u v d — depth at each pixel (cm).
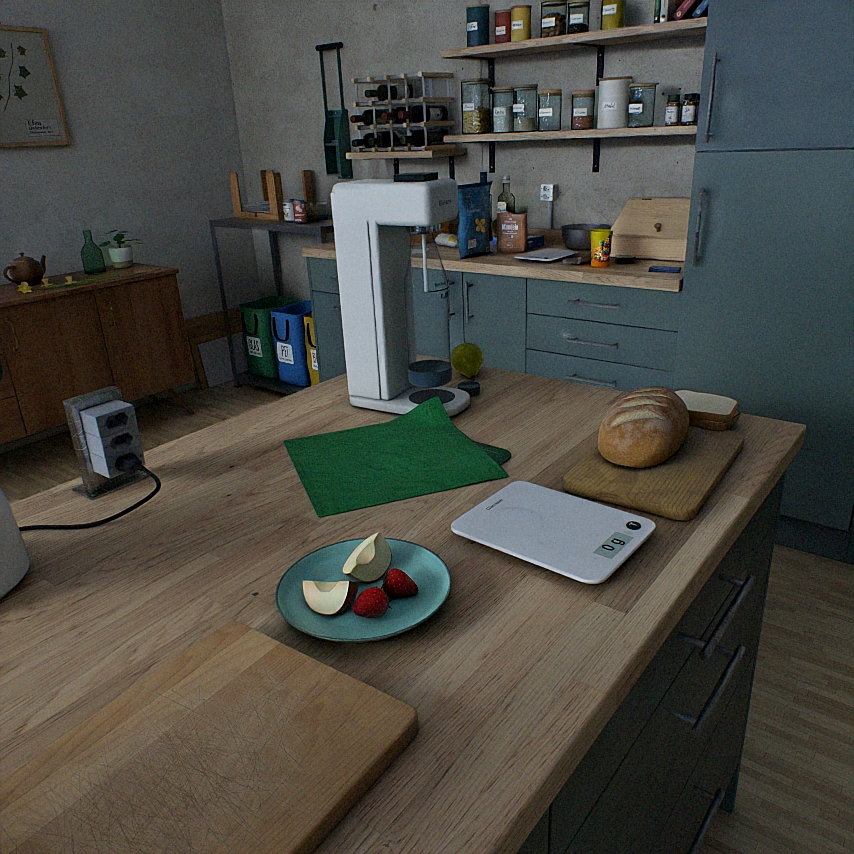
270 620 80.7
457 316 303.8
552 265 272.0
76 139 361.2
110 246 385.3
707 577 90.1
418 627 78.4
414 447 121.6
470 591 84.0
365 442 125.2
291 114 402.5
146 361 367.1
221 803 56.4
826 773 167.1
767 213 217.4
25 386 323.1
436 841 55.0
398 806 57.9
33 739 66.3
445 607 81.5
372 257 127.9
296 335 401.8
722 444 114.1
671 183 289.8
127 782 58.6
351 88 371.5
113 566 92.4
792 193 211.7
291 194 422.7
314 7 369.3
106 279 345.0
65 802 57.2
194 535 98.7
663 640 79.9
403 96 340.7
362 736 61.9
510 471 112.6
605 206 309.5
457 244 315.6
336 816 56.1
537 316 280.0
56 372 332.6
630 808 90.7
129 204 389.0
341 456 120.2
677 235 263.5
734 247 226.2
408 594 82.0
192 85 404.0
